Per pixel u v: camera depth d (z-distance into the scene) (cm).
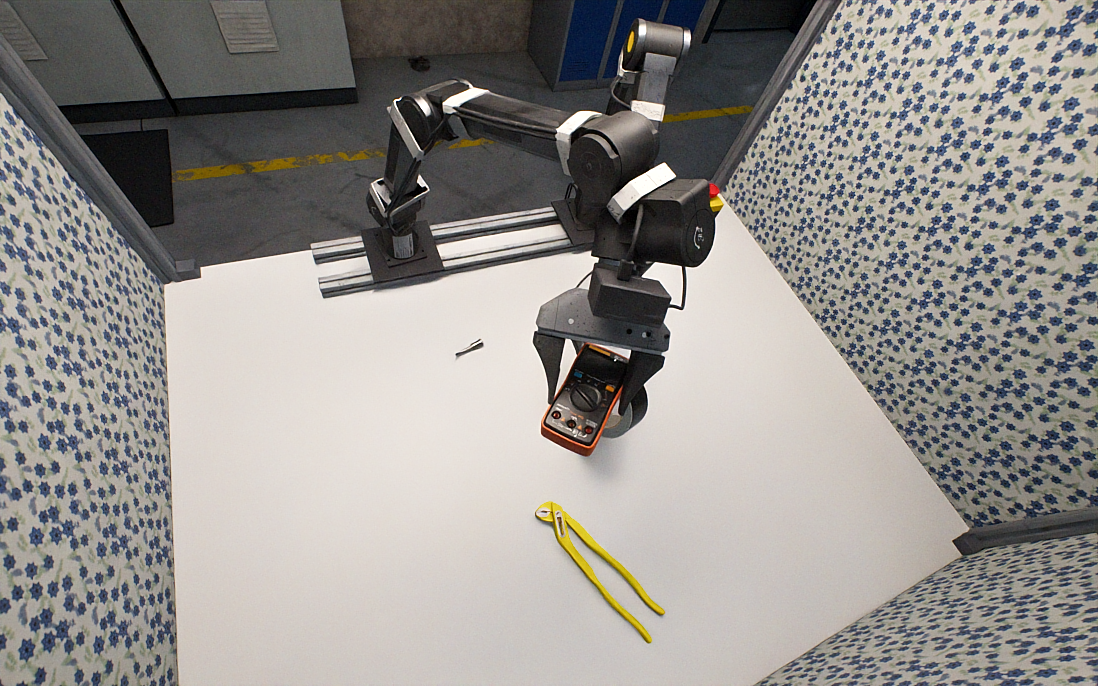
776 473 88.5
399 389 83.6
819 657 69.8
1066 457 74.2
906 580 82.5
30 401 47.0
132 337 69.8
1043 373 74.4
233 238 191.9
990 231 76.2
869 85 87.5
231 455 73.3
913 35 79.4
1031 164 69.8
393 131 65.9
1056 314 71.3
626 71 73.7
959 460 88.8
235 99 223.3
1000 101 71.3
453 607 68.4
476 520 74.9
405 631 65.9
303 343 84.8
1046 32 65.2
